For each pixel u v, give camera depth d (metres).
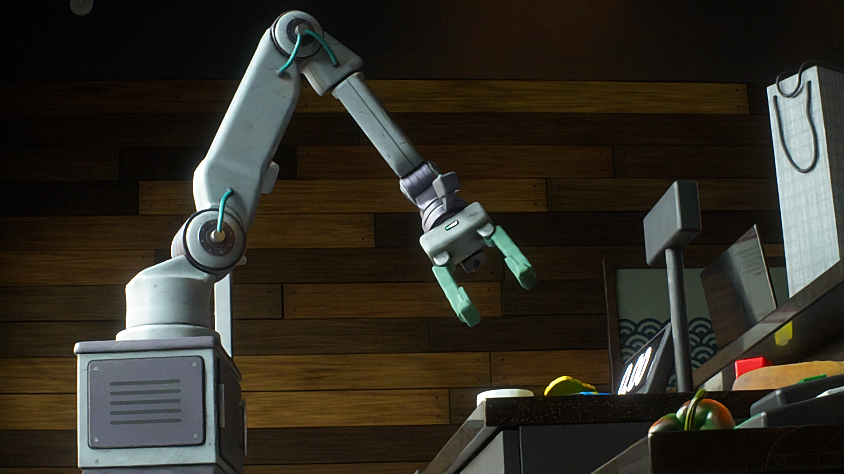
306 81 4.769
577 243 4.741
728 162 4.866
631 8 4.959
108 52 4.711
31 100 4.644
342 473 4.476
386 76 4.798
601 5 4.949
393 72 4.804
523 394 1.927
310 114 4.744
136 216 4.596
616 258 4.707
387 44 4.826
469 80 4.834
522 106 4.833
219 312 2.417
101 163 4.620
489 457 1.719
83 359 1.843
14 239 4.533
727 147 4.878
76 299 4.507
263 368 4.524
